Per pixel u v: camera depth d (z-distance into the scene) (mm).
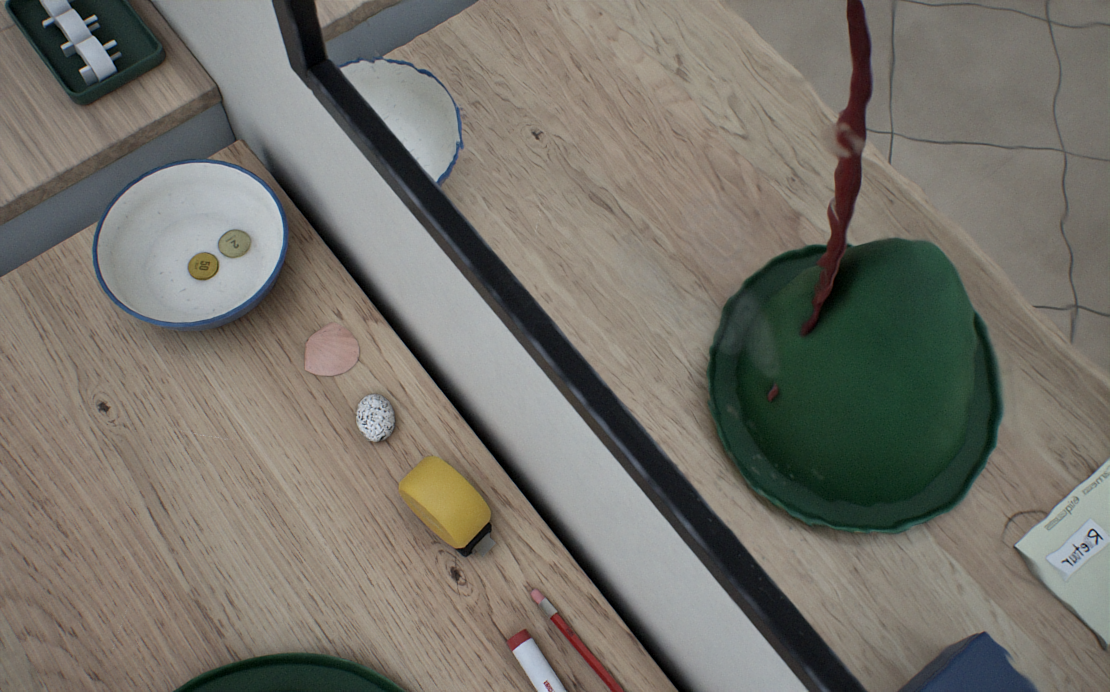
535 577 840
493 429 882
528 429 781
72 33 980
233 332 910
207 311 910
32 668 799
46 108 989
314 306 923
